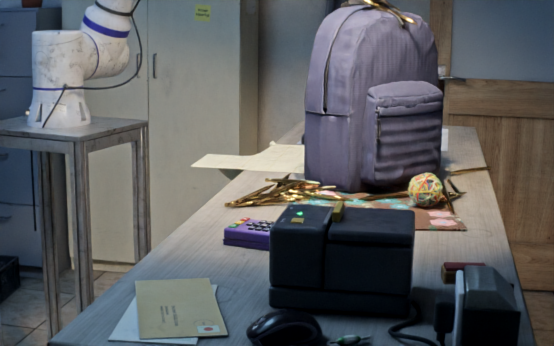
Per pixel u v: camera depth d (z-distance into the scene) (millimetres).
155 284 1210
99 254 4175
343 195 1781
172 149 3995
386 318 1102
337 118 1768
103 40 2586
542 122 3840
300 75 4219
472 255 1380
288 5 4162
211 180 3987
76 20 3963
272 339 996
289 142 2457
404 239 1073
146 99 3972
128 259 4149
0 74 3866
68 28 3979
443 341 983
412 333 1051
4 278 3793
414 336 1000
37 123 2463
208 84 3901
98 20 2563
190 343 1007
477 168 2067
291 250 1103
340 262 1093
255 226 1425
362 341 1026
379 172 1767
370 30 1747
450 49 3845
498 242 1455
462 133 2673
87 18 2583
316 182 1761
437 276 1273
